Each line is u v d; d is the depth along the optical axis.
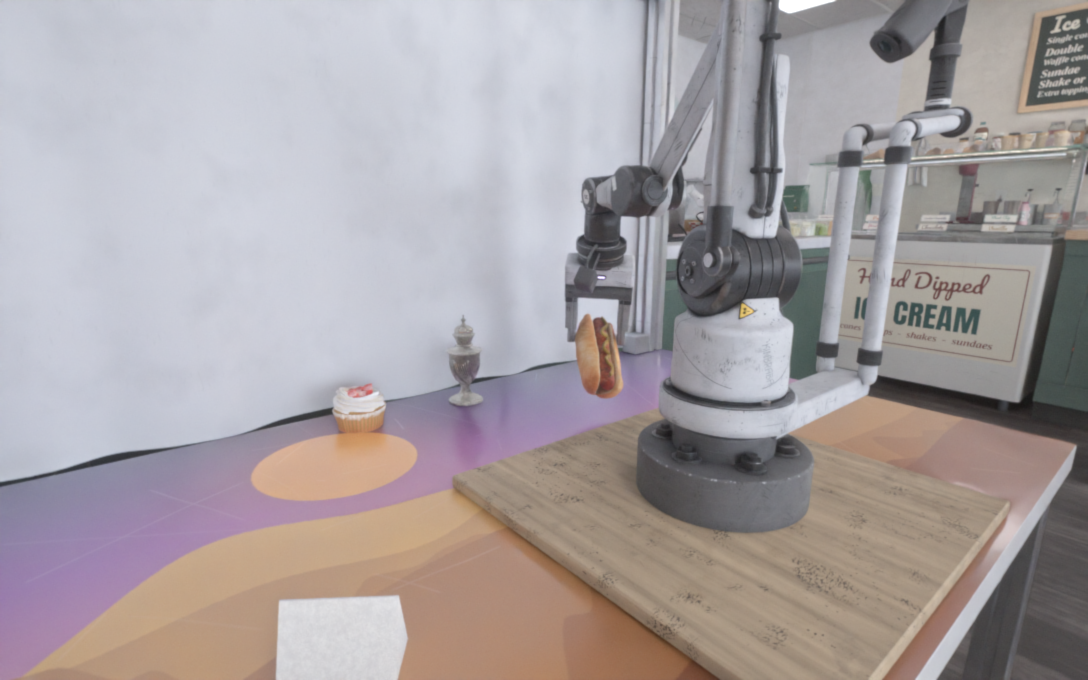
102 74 0.565
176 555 0.449
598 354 0.779
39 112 0.547
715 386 0.464
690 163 5.907
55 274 0.575
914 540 0.448
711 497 0.456
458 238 0.865
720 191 0.405
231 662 0.342
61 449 0.599
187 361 0.651
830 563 0.418
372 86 0.736
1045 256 2.616
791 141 5.650
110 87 0.570
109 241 0.596
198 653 0.349
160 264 0.620
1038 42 4.137
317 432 0.704
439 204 0.825
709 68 0.514
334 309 0.771
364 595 0.402
